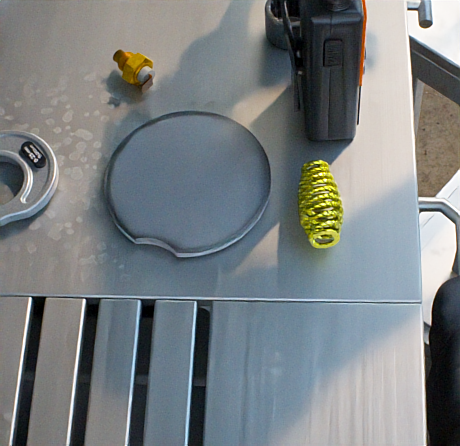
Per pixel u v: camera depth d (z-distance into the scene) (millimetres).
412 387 566
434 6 925
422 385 567
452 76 910
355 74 589
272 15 668
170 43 693
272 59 682
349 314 590
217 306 597
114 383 577
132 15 708
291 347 582
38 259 617
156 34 698
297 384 571
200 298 600
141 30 701
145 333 646
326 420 560
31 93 679
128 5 713
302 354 580
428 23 819
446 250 1405
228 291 600
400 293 595
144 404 697
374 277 600
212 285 603
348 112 618
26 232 627
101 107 670
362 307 592
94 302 610
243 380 574
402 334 582
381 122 654
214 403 568
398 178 633
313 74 588
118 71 684
